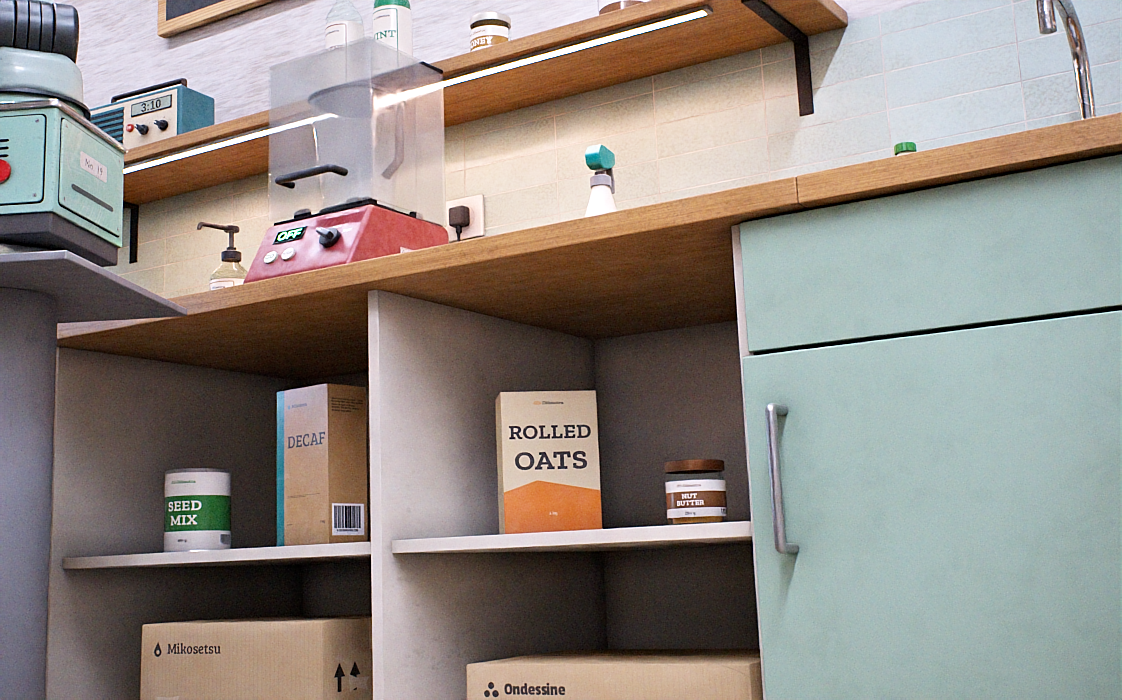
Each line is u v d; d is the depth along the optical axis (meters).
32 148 1.700
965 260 1.390
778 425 1.473
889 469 1.399
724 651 1.797
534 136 2.449
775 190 1.493
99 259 1.829
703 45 2.206
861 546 1.403
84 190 1.767
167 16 3.023
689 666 1.587
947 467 1.367
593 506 1.820
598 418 2.271
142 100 2.790
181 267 2.905
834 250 1.469
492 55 2.237
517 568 2.018
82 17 3.234
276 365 2.451
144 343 2.186
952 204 1.406
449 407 1.934
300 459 2.034
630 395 2.244
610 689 1.629
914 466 1.386
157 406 2.338
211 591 2.380
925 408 1.388
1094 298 1.316
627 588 2.195
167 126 2.740
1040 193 1.359
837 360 1.447
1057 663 1.284
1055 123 1.950
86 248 1.779
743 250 1.528
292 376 2.587
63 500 2.152
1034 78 1.975
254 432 2.521
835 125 2.134
